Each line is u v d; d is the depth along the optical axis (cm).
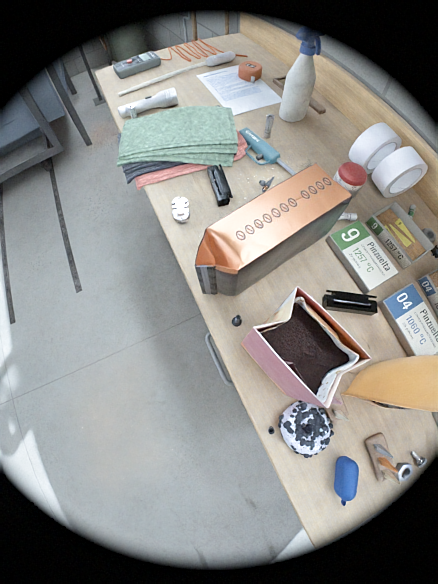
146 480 109.7
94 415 120.1
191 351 129.4
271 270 43.3
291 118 58.0
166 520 103.2
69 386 125.1
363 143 46.2
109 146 181.0
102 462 112.6
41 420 119.4
